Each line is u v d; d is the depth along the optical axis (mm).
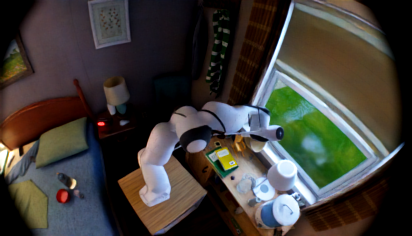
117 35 1046
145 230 1165
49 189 742
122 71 1319
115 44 1079
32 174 759
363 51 340
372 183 307
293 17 575
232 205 1132
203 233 1222
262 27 668
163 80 1584
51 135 972
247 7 770
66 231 575
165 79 1590
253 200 816
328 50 490
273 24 568
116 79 1274
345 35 387
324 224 564
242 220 1033
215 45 1031
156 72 1551
